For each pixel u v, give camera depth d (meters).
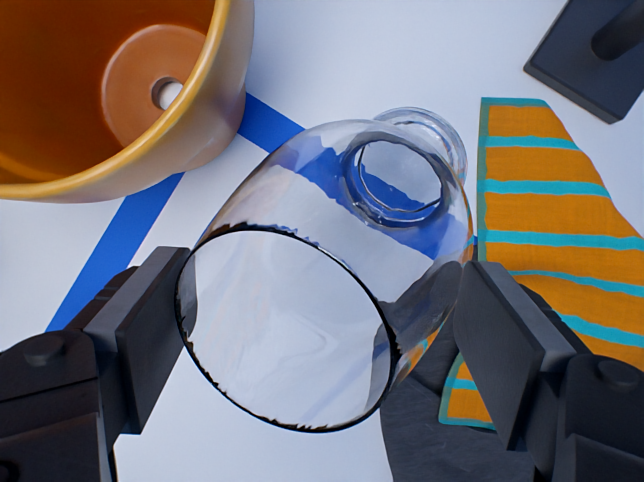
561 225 0.240
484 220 0.251
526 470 0.250
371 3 0.253
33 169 0.170
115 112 0.254
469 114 0.251
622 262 0.230
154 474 0.271
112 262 0.268
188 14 0.240
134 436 0.271
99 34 0.240
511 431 0.076
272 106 0.259
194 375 0.267
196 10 0.232
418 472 0.244
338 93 0.256
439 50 0.251
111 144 0.248
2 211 0.272
